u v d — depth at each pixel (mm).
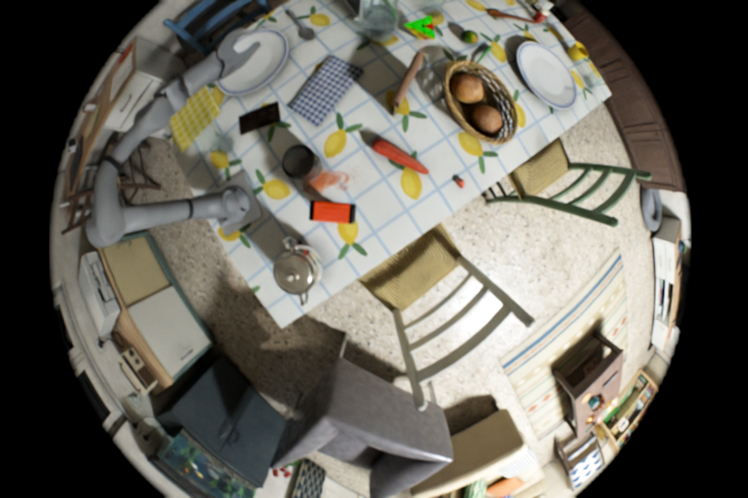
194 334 1417
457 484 1091
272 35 572
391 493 953
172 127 630
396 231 681
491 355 1552
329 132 644
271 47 590
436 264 1007
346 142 647
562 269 1435
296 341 1578
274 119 636
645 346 1545
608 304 1459
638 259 1385
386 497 960
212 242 1491
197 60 1265
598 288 1440
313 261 617
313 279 598
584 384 1204
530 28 536
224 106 634
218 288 1542
